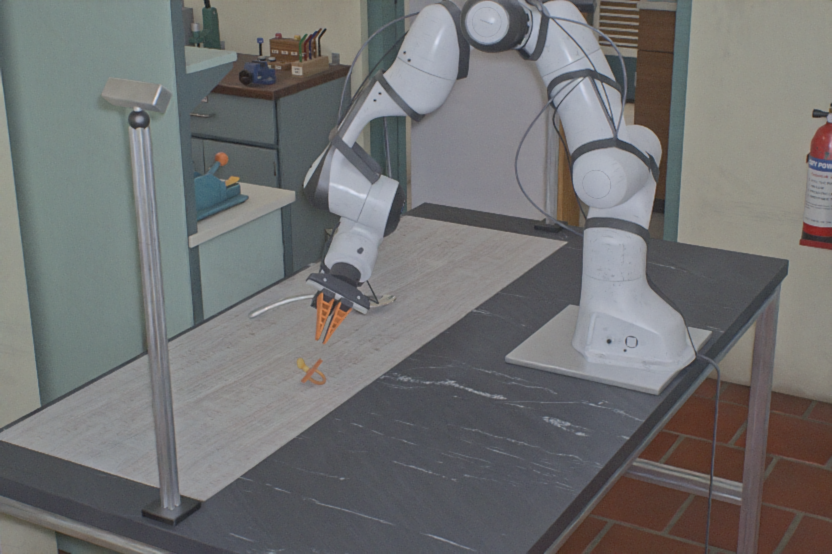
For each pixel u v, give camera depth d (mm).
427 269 2797
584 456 2020
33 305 2892
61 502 1926
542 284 2716
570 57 2203
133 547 1897
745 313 2589
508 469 1983
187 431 2103
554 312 2571
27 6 2630
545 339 2415
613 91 2227
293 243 4293
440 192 4732
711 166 3898
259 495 1917
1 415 2843
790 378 3978
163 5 2457
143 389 2252
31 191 2786
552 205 3030
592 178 2171
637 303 2303
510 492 1919
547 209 3040
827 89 3664
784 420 3834
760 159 3818
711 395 3994
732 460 3611
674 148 3982
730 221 3921
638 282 2311
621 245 2273
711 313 2560
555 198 3035
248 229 2794
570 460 2008
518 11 2173
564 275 2765
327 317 2325
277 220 2882
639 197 2298
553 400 2204
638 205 2300
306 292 2676
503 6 2161
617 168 2163
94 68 2591
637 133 2284
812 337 3904
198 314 2686
